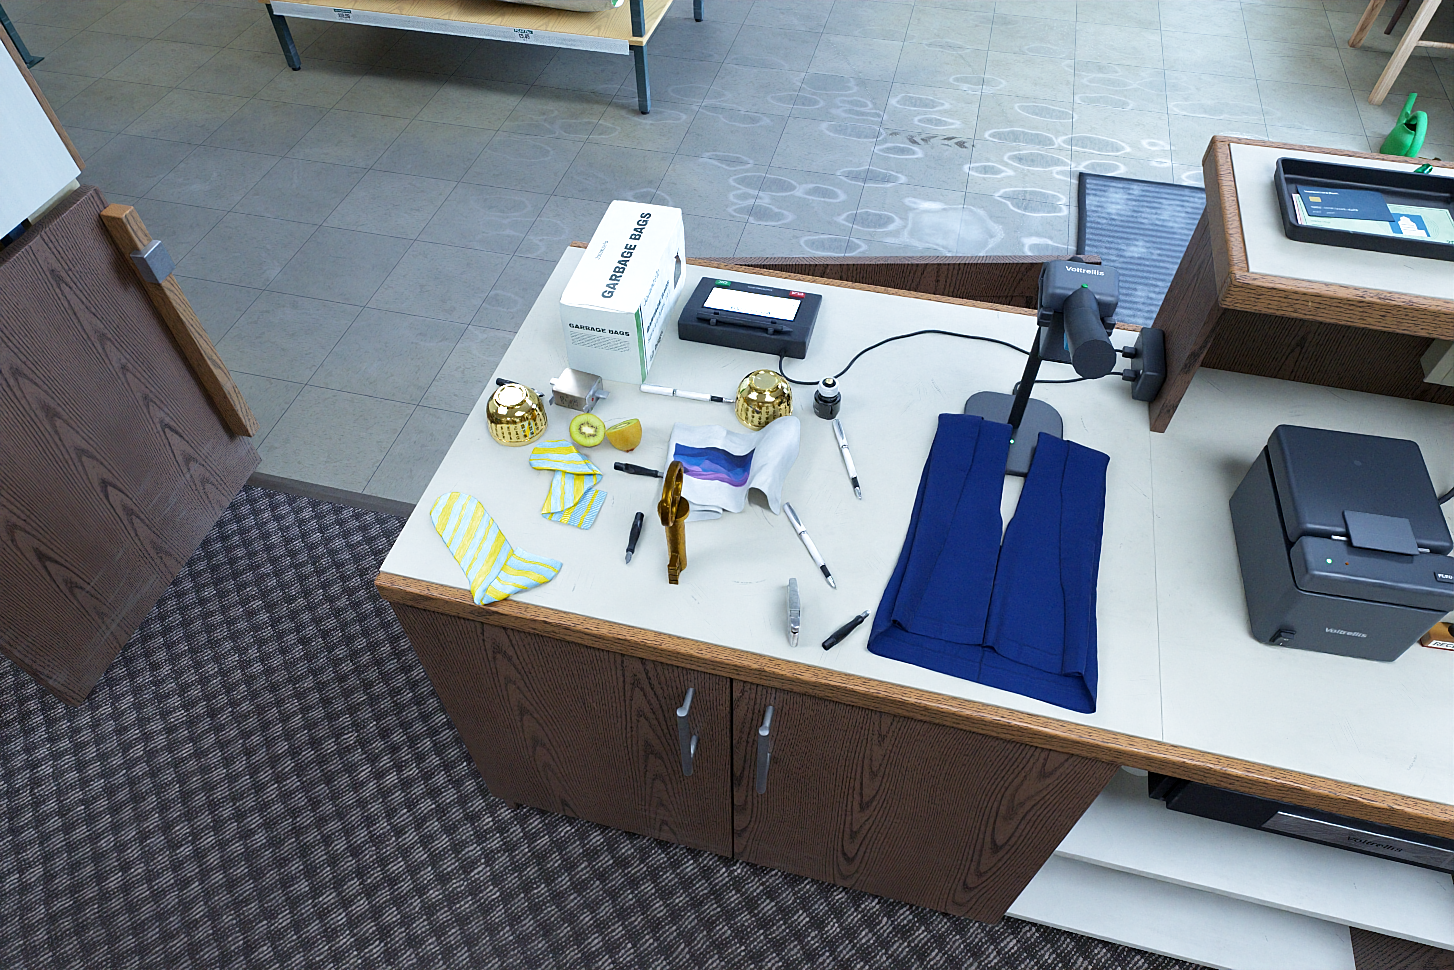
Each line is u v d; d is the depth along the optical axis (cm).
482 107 318.4
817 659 99.1
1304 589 91.1
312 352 241.9
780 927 153.3
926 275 154.6
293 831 164.0
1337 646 96.8
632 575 106.0
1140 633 100.6
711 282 136.4
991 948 151.0
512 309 251.8
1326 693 96.0
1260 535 100.9
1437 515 92.7
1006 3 363.7
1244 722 94.1
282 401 230.8
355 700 179.7
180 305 179.5
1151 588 104.2
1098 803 127.6
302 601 194.0
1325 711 94.7
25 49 338.4
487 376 235.6
